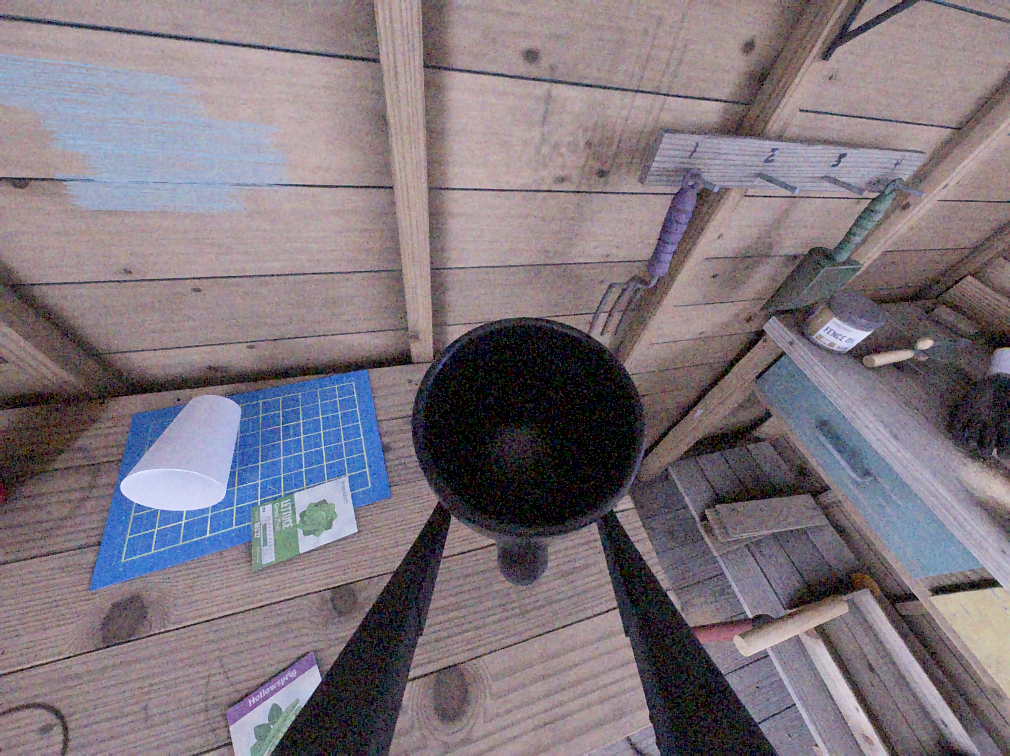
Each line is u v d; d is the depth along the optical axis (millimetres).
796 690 968
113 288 441
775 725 1052
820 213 676
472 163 441
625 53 395
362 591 412
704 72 432
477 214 494
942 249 898
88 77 304
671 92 439
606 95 422
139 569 391
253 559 411
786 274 799
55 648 347
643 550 487
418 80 330
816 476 1422
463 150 427
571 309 697
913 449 636
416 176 393
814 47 402
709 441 1597
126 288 445
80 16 280
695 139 427
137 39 296
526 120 420
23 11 271
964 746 911
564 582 449
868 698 976
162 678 345
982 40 495
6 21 272
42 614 360
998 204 810
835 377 726
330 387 567
